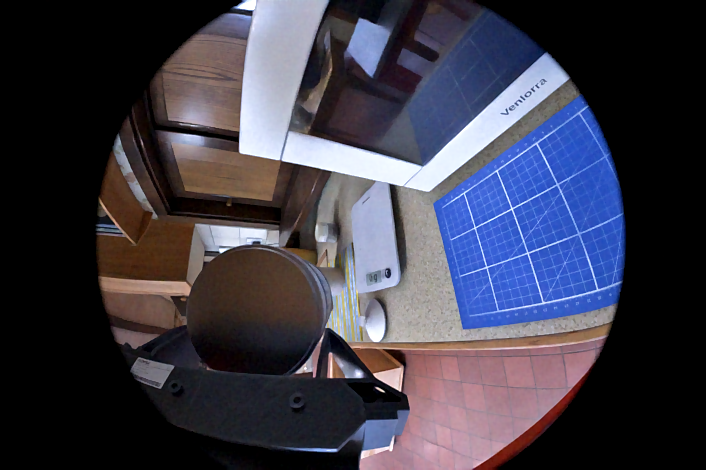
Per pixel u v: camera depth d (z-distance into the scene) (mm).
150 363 64
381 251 438
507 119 215
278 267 121
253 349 112
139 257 944
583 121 167
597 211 161
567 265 182
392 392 96
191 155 813
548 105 200
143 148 634
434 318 328
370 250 478
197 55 506
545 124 202
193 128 723
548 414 416
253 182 1023
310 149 233
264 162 913
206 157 837
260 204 1192
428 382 1512
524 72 166
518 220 227
